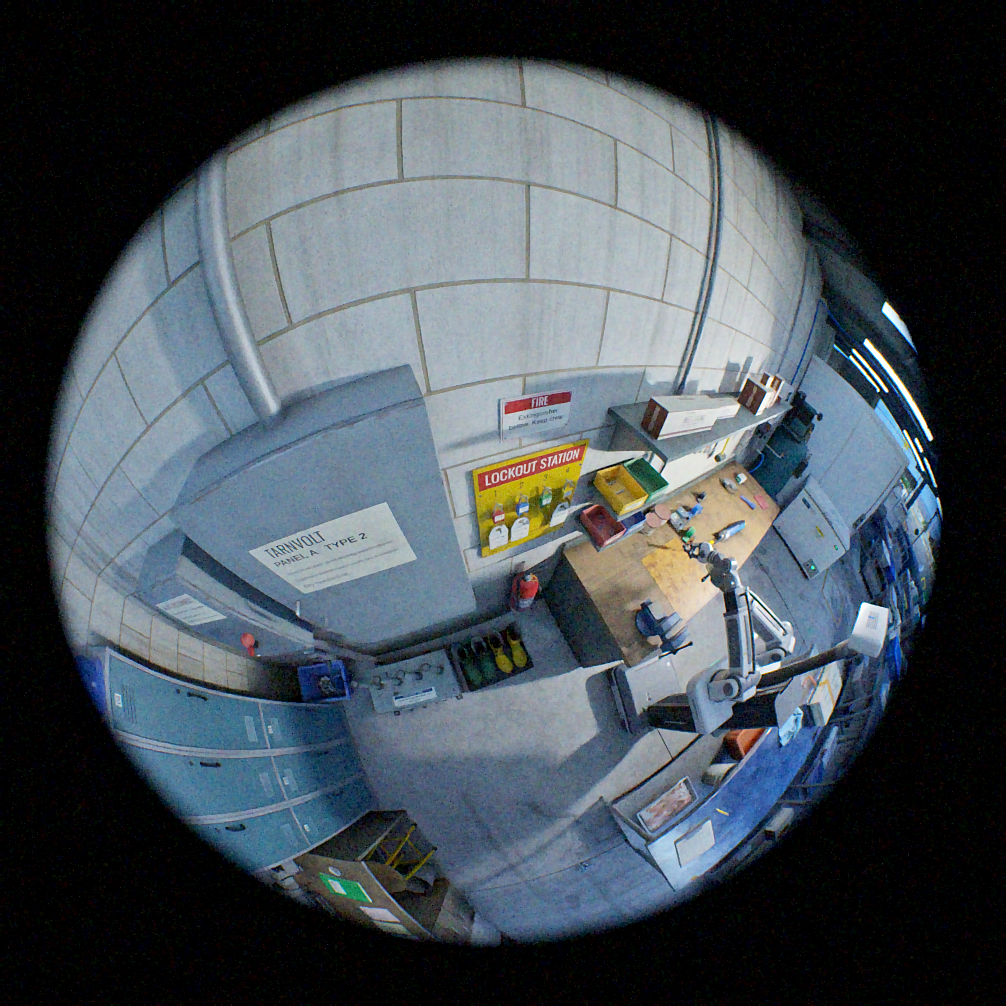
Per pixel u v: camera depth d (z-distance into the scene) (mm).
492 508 793
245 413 308
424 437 339
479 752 1218
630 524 1044
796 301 461
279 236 137
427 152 113
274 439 279
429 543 524
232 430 310
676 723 810
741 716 443
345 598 562
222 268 98
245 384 232
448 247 266
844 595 1149
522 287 357
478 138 102
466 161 142
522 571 1310
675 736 1085
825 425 1300
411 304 323
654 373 628
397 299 307
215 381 234
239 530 292
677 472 1230
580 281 370
